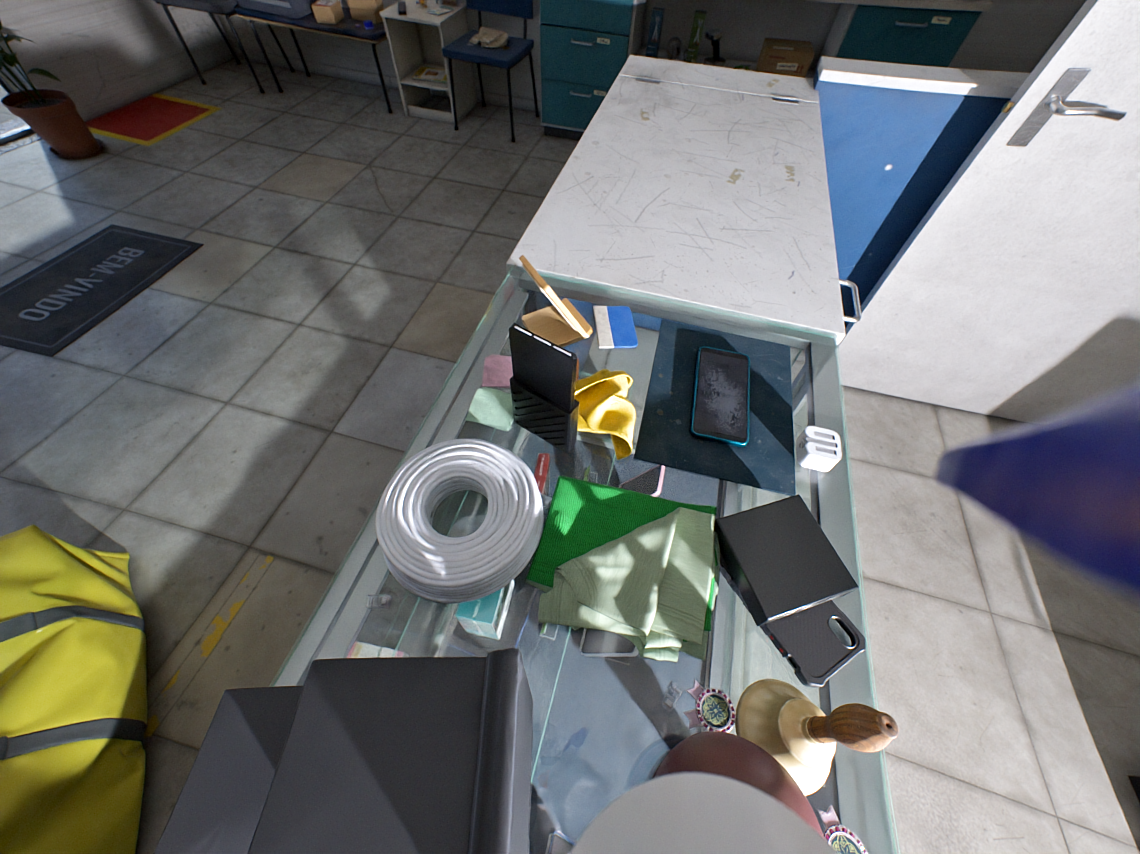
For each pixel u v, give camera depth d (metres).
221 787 0.292
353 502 1.538
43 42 2.772
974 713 1.253
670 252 0.839
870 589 1.431
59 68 2.846
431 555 0.439
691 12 2.768
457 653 0.841
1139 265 1.334
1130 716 1.275
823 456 0.555
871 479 1.665
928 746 1.204
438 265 2.301
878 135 1.376
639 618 0.444
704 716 0.415
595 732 0.778
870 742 0.294
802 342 0.734
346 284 2.191
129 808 1.042
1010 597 1.437
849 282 0.822
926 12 2.253
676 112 1.209
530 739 0.376
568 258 0.817
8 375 1.796
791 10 2.653
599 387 0.609
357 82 3.609
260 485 1.562
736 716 0.417
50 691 1.001
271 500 1.531
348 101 3.399
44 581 1.099
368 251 2.348
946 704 1.260
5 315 1.972
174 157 2.807
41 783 0.917
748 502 1.593
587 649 0.827
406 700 0.241
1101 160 1.177
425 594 0.450
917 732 1.220
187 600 1.341
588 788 0.735
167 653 1.263
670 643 0.443
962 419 1.844
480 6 2.920
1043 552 1.529
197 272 2.199
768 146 1.111
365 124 3.193
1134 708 1.286
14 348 1.876
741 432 0.593
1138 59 1.042
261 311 2.061
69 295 2.060
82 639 1.076
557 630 0.870
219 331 1.978
